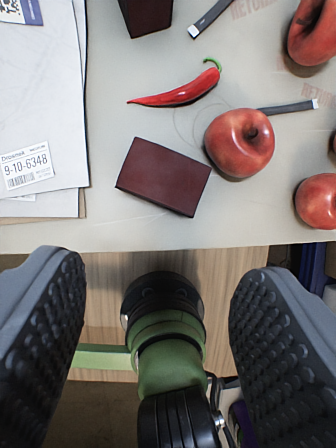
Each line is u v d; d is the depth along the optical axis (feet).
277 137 0.745
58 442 4.237
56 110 0.607
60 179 0.651
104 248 0.753
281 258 2.557
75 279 0.195
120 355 0.981
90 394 4.087
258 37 0.673
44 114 0.605
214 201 0.763
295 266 2.484
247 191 0.769
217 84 0.691
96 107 0.668
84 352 0.962
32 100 0.592
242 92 0.704
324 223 0.652
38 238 0.723
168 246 0.774
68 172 0.650
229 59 0.678
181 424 0.505
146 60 0.654
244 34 0.667
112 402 4.177
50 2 0.554
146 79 0.667
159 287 1.282
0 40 0.556
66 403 4.076
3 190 0.634
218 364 1.612
